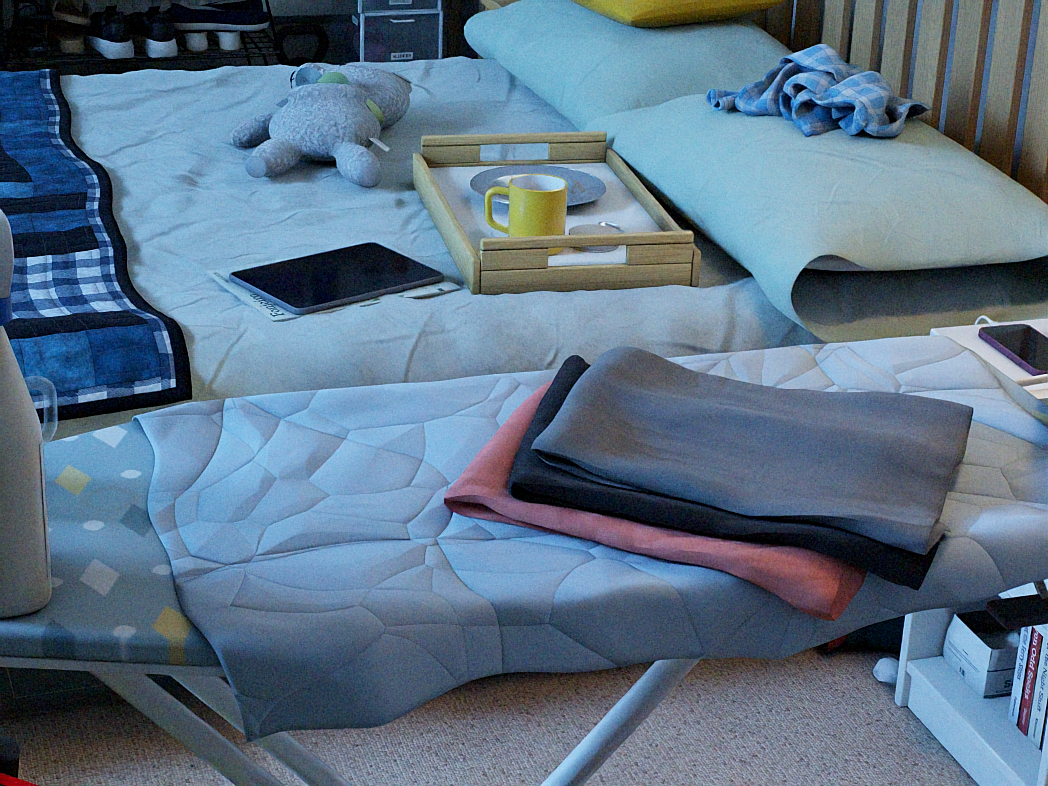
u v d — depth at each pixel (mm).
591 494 1436
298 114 3269
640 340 2723
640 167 3169
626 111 3311
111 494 1479
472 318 2688
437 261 2902
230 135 3348
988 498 1525
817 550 1399
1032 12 3087
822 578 1378
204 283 2783
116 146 3352
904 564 1391
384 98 3413
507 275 2771
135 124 3481
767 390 1644
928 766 2777
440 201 2981
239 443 1565
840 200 2799
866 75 3057
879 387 1714
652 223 2990
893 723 2874
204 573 1373
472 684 2928
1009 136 3158
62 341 2526
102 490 1485
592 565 1405
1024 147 3110
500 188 2846
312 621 1315
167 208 3068
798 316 2728
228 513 1457
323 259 2846
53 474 1506
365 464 1537
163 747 2751
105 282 2738
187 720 1445
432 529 1446
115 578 1365
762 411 1588
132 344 2544
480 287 2771
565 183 2836
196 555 1396
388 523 1452
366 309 2687
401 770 2722
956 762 2789
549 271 2781
